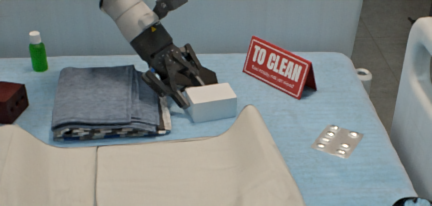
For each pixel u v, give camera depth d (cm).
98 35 156.9
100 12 153.6
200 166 121.7
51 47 156.9
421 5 370.3
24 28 153.1
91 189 114.6
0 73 144.9
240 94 144.2
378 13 358.1
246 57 150.2
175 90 132.7
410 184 124.4
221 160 122.6
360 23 346.6
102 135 127.8
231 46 164.0
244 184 112.4
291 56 142.8
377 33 338.3
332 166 125.1
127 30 130.2
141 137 128.7
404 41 332.9
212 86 136.7
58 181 115.1
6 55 156.4
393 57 318.4
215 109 133.8
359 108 142.5
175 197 113.8
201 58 155.6
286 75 144.3
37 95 138.5
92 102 128.6
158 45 130.6
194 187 116.6
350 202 116.9
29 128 129.0
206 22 159.1
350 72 155.2
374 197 118.4
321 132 134.0
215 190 115.7
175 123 133.3
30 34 141.6
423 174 128.6
